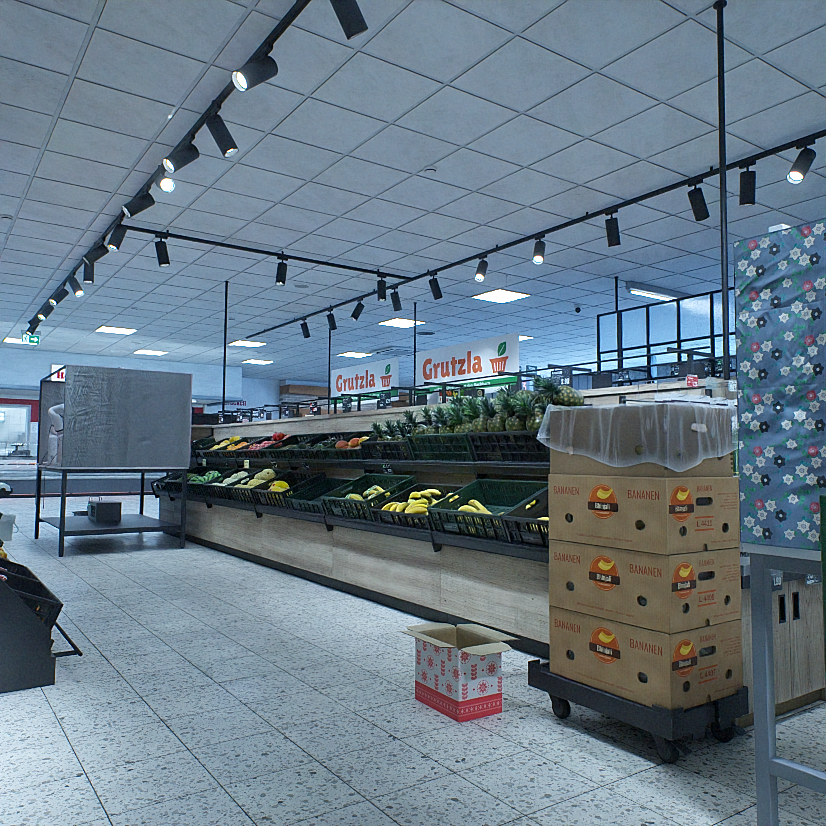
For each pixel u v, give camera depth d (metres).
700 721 2.201
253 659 3.262
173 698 2.733
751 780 2.081
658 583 2.192
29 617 2.849
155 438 6.993
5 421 18.485
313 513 5.056
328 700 2.721
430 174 5.612
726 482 2.360
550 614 2.557
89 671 3.068
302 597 4.698
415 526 4.041
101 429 6.717
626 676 2.276
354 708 2.638
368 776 2.080
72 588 4.963
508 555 3.398
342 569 4.811
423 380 10.196
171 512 8.097
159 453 7.013
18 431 18.641
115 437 6.785
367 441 5.108
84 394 6.651
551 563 2.560
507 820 1.836
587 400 3.926
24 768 2.122
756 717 1.739
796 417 1.677
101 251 7.229
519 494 3.827
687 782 2.062
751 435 1.762
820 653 2.702
